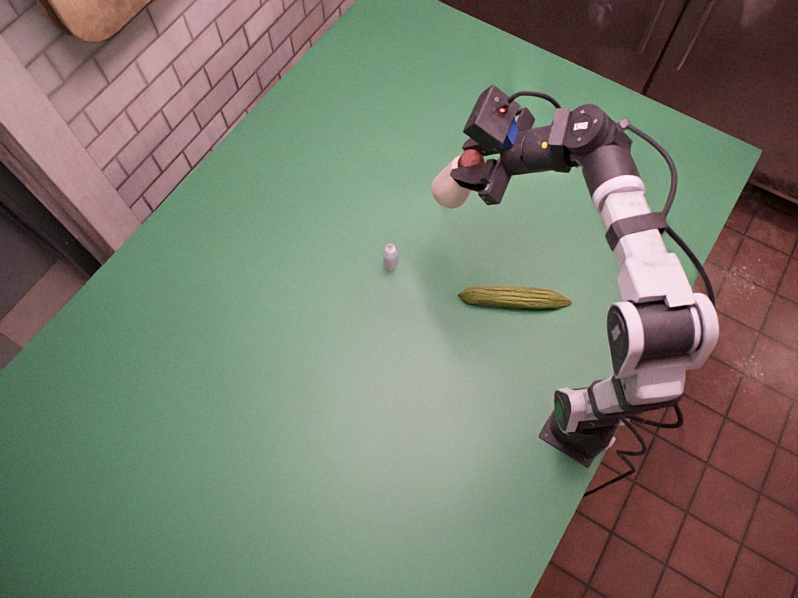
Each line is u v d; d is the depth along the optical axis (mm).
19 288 2020
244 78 1662
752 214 2110
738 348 1915
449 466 1001
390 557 947
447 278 1139
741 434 1807
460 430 1025
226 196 1216
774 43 1568
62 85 1186
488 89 813
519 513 971
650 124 1279
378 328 1100
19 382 1065
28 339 1947
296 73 1343
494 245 1166
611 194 709
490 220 1188
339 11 1912
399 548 952
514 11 1918
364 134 1274
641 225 681
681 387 675
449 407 1041
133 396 1053
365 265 1151
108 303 1124
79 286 2021
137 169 1474
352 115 1295
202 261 1157
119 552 953
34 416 1040
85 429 1031
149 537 961
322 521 969
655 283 643
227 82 1609
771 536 1694
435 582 932
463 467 1000
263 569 941
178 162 1592
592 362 1071
